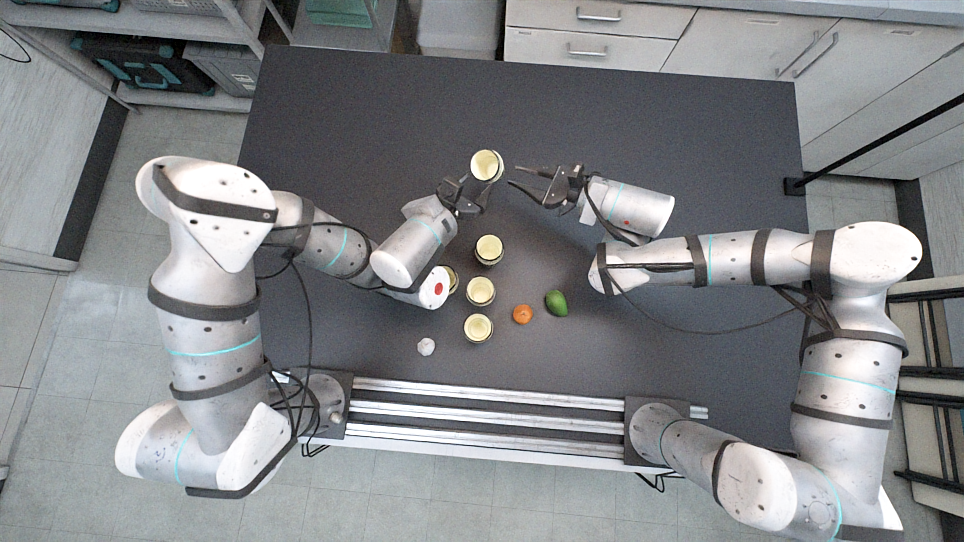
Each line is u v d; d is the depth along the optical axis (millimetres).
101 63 1598
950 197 1598
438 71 1102
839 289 510
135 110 1868
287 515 1522
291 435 575
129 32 1359
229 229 376
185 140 1872
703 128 1065
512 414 875
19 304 1700
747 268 562
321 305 958
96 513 1523
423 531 1511
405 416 902
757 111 1076
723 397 913
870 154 1555
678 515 1524
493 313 954
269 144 1052
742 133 1062
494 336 942
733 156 1047
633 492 1542
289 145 1052
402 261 591
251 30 1341
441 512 1525
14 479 1549
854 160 1607
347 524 1516
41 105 1556
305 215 509
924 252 1673
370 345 937
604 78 1098
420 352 904
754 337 943
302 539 1504
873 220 1789
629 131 1062
